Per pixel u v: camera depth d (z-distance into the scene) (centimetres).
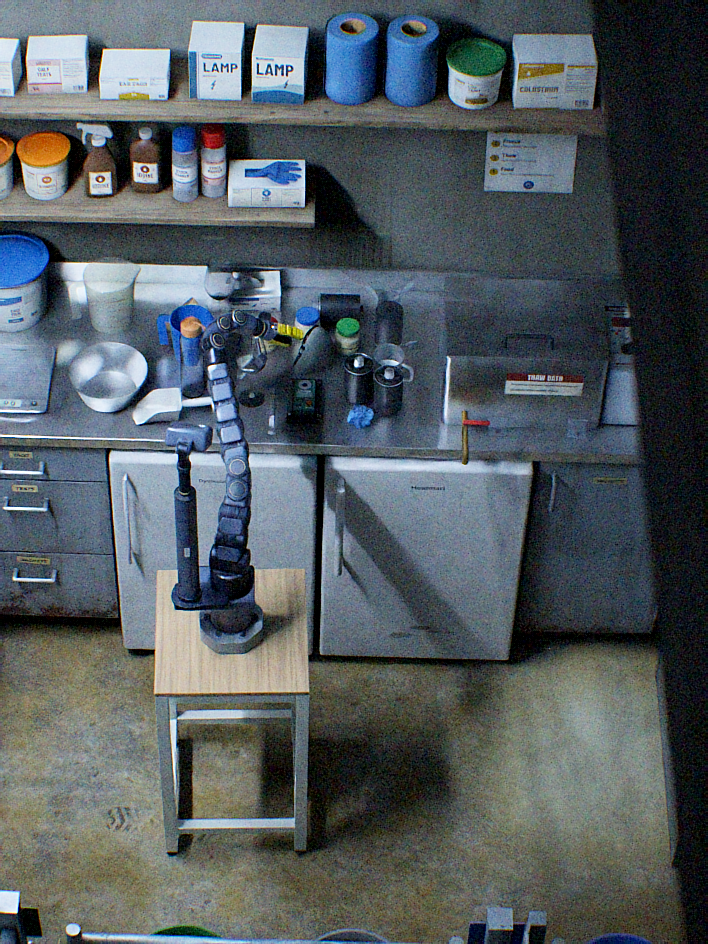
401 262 616.4
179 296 617.5
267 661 552.4
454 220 604.8
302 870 597.7
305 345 592.2
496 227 606.5
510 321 577.5
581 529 608.0
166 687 545.9
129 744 624.0
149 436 581.1
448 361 570.3
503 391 577.4
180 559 528.9
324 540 605.1
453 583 617.6
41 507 604.2
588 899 593.9
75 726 627.5
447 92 557.9
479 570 613.4
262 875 596.1
